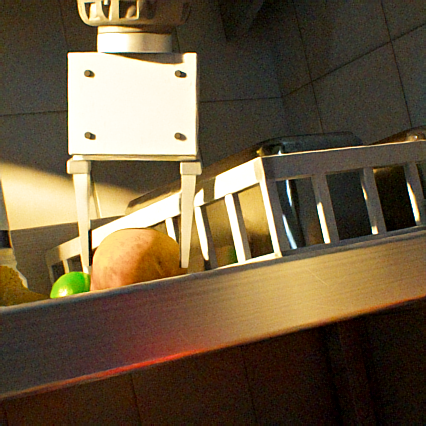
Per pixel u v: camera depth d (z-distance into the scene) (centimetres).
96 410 127.4
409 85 130.3
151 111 75.7
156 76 75.2
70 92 75.6
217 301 58.5
